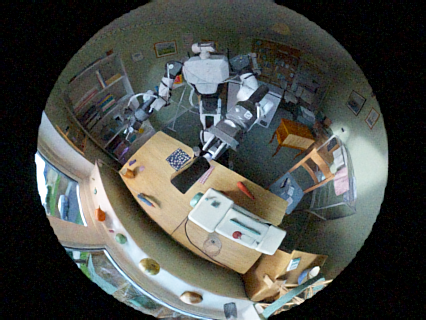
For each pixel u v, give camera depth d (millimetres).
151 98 351
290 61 1452
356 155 353
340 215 349
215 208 308
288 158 1547
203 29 802
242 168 1488
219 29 955
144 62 795
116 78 523
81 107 324
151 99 354
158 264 209
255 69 1903
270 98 1359
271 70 2053
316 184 653
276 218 490
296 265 153
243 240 245
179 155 759
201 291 139
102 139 923
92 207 287
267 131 1898
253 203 560
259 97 235
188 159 738
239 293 147
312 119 1513
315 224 691
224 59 367
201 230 487
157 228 608
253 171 1454
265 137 1808
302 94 3121
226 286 218
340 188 364
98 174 450
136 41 367
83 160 363
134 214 538
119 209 429
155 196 594
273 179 1367
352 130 433
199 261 453
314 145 1216
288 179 881
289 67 1673
